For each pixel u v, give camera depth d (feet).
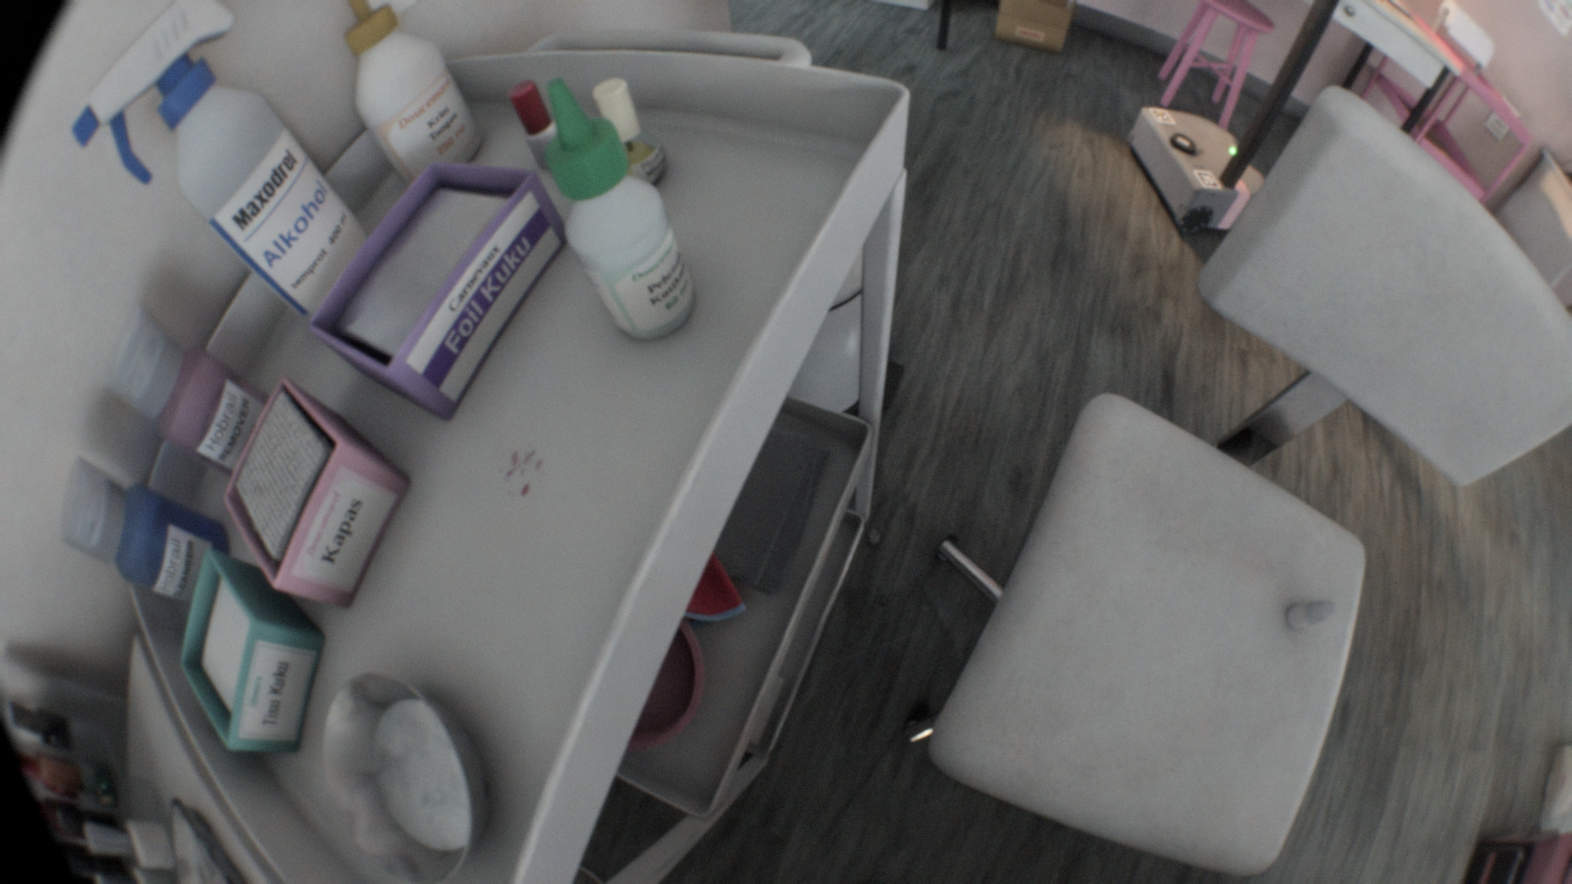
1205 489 1.408
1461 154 3.133
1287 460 3.167
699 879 2.240
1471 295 0.586
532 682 0.528
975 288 3.699
